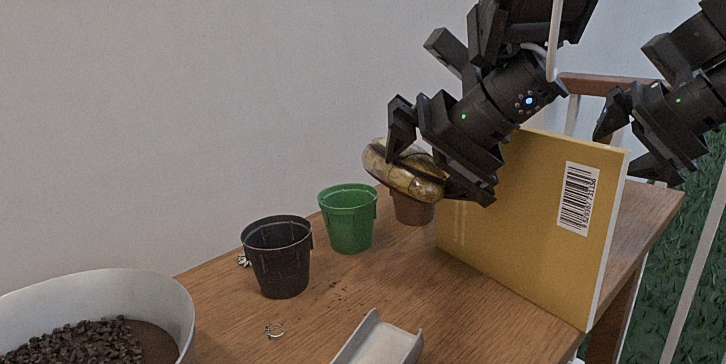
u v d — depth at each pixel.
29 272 0.489
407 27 0.814
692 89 0.439
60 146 0.477
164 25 0.517
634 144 2.277
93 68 0.479
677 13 2.167
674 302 1.775
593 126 1.729
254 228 0.556
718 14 0.406
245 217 0.674
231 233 0.664
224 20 0.567
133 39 0.498
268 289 0.530
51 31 0.444
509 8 0.313
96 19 0.468
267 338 0.476
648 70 2.076
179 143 0.569
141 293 0.438
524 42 0.348
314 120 0.718
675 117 0.443
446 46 0.472
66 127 0.476
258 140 0.653
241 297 0.545
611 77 1.013
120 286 0.442
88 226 0.519
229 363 0.445
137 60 0.507
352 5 0.708
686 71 0.514
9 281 0.478
